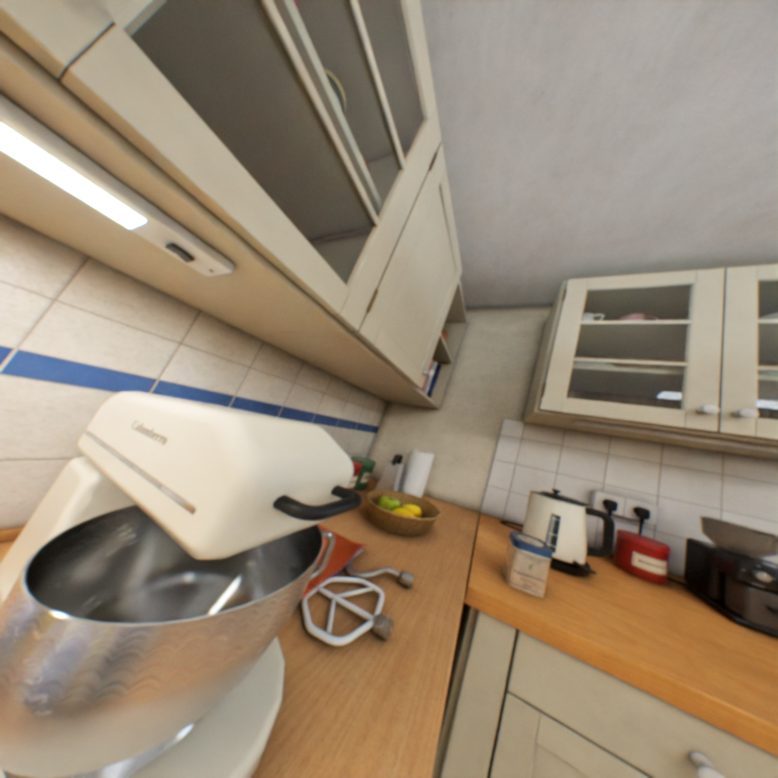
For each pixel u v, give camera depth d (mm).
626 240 795
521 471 996
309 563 243
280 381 685
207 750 160
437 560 528
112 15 145
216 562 279
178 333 456
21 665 114
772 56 419
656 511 781
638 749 336
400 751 199
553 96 516
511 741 382
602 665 362
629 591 572
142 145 173
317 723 206
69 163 176
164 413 209
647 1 394
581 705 368
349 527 600
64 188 203
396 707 230
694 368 659
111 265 360
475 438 1117
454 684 443
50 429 351
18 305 306
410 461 1018
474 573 506
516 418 1081
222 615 137
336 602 341
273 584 260
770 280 670
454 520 826
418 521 608
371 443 1289
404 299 583
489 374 1197
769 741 293
